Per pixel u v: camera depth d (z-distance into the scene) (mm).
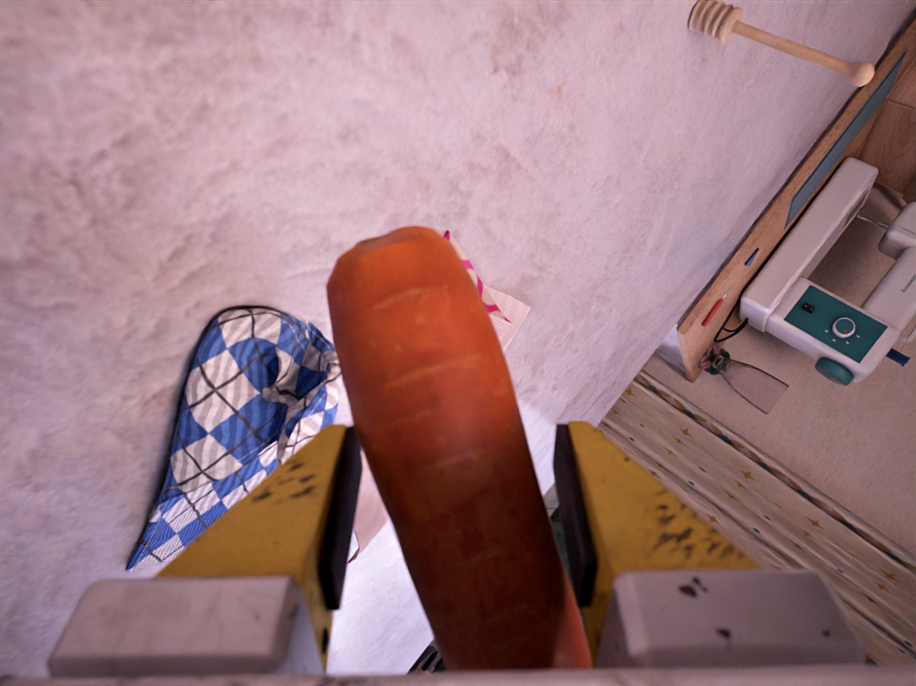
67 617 283
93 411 227
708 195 645
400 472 97
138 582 73
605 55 344
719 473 1557
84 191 180
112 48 164
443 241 105
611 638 76
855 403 1526
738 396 1624
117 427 240
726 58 472
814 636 67
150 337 227
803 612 70
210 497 304
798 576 74
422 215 305
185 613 70
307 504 91
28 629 269
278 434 258
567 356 608
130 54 168
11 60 149
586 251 488
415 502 97
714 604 71
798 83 652
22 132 160
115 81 169
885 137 1368
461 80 270
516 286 431
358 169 255
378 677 56
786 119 699
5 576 242
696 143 530
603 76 355
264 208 232
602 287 566
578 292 528
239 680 55
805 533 1471
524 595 95
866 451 1497
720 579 73
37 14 148
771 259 1327
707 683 54
